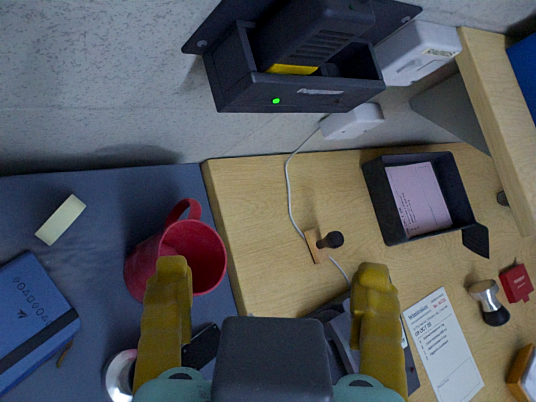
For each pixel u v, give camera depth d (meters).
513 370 1.051
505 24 0.581
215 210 0.771
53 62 0.400
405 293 0.945
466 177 1.201
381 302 0.235
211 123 0.637
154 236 0.531
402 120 0.887
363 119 0.696
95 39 0.385
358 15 0.366
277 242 0.804
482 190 1.226
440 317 0.981
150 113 0.553
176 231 0.564
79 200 0.522
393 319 0.221
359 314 0.226
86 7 0.345
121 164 0.699
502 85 0.552
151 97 0.513
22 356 0.477
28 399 0.478
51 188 0.552
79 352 0.517
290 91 0.430
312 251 0.825
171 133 0.632
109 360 0.526
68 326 0.509
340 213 0.909
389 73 0.547
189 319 0.230
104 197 0.584
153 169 0.633
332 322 0.735
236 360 0.136
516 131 0.536
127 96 0.496
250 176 0.813
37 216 0.534
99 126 0.549
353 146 0.981
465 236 1.113
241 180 0.800
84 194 0.572
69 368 0.507
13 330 0.479
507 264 1.188
